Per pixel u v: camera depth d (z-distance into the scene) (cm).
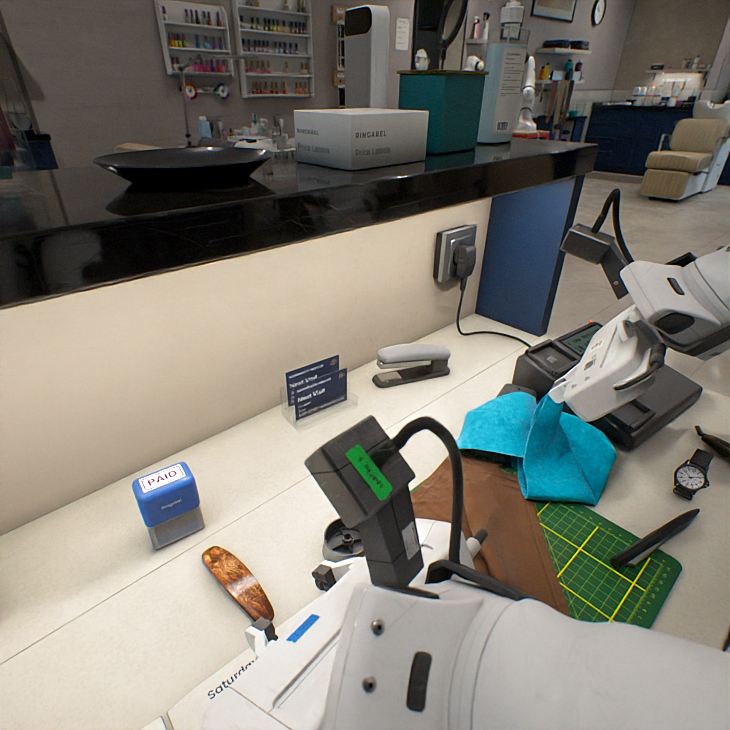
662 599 42.5
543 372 66.0
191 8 312.9
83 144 301.4
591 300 298.3
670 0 662.6
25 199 34.4
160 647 38.6
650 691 17.0
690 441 61.8
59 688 36.1
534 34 563.7
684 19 658.6
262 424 63.7
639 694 17.1
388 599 21.1
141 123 318.7
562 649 20.0
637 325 52.6
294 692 25.9
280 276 59.1
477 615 22.9
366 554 25.3
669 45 678.7
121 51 297.0
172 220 32.4
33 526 49.0
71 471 50.4
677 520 48.9
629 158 707.2
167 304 50.4
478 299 94.0
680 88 685.4
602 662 18.5
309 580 43.8
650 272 43.4
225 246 35.9
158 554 46.1
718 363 231.5
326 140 48.9
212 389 58.6
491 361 79.1
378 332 76.9
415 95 58.1
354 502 22.9
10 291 27.7
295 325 64.0
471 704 20.2
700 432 62.0
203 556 44.8
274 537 47.9
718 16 634.1
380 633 20.4
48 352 44.4
